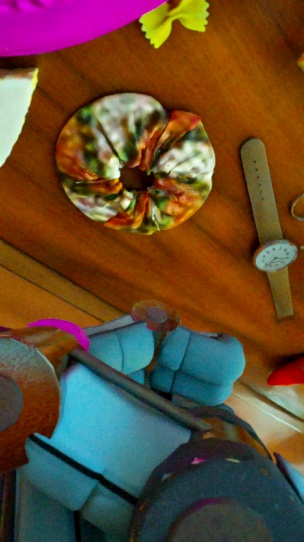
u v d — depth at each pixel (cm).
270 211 30.3
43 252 32.0
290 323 42.9
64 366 5.4
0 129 21.0
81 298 35.3
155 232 31.4
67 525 5.6
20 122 20.8
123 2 15.8
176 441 5.2
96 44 21.1
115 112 23.1
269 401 58.4
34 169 26.3
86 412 5.1
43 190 27.6
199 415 6.3
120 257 33.2
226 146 26.2
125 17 16.8
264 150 26.4
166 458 5.0
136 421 5.3
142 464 5.0
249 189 28.7
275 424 55.6
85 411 5.1
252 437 6.0
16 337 5.1
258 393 56.6
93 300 36.6
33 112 23.5
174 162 25.5
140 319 10.7
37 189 27.5
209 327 42.1
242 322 41.9
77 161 24.8
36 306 30.2
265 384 53.6
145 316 10.9
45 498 6.1
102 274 34.5
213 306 39.4
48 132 24.5
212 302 38.9
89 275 34.5
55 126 24.2
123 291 36.5
